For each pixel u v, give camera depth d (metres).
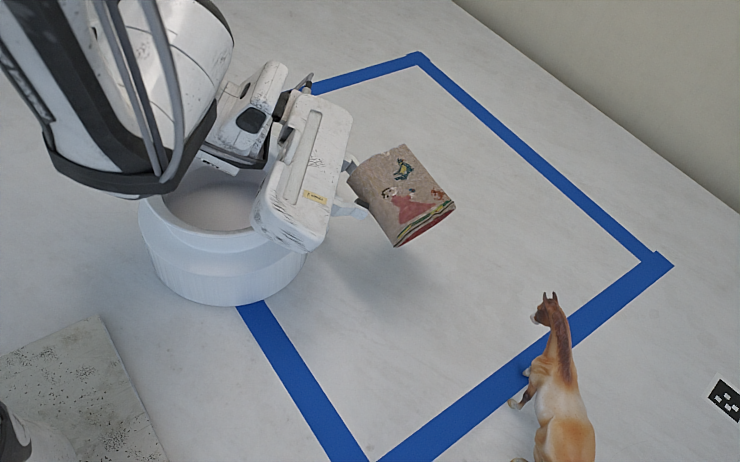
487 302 0.710
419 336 0.661
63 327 0.596
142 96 0.307
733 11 0.840
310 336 0.637
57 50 0.265
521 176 0.885
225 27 0.414
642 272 0.789
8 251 0.646
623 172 0.935
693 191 0.932
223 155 0.474
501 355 0.662
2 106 0.799
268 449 0.548
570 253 0.791
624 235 0.834
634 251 0.815
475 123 0.958
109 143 0.338
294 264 0.655
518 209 0.833
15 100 0.811
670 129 1.000
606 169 0.933
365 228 0.759
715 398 0.671
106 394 0.546
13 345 0.574
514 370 0.651
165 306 0.632
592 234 0.824
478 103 0.999
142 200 0.634
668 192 0.920
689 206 0.904
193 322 0.625
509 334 0.683
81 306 0.615
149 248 0.602
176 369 0.586
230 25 1.035
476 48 1.126
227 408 0.568
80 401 0.538
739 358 0.717
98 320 0.596
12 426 0.399
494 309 0.705
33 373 0.548
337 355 0.627
